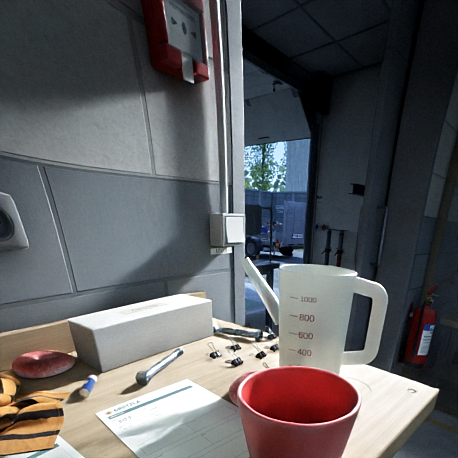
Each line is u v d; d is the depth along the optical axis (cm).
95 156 51.3
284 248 1053.6
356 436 40.1
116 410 42.6
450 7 125.9
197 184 66.9
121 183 55.8
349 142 376.6
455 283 249.2
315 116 381.7
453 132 153.9
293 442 25.0
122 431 38.7
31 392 45.5
